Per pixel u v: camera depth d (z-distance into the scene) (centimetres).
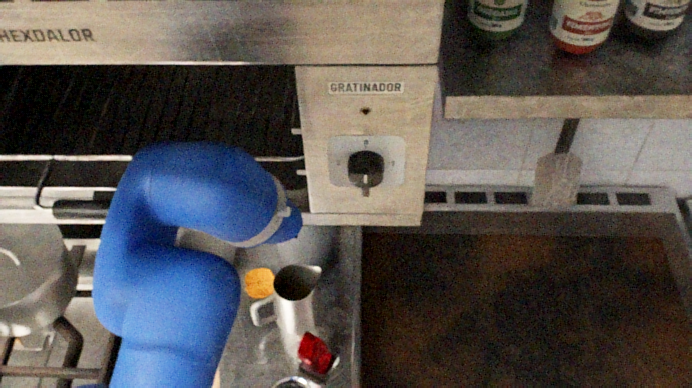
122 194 55.8
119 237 54.6
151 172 55.6
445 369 112.8
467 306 120.4
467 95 80.7
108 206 68.3
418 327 118.0
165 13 56.0
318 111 64.0
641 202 124.8
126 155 73.9
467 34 88.2
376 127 65.4
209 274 52.4
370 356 114.7
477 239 129.8
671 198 125.3
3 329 114.9
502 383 111.0
